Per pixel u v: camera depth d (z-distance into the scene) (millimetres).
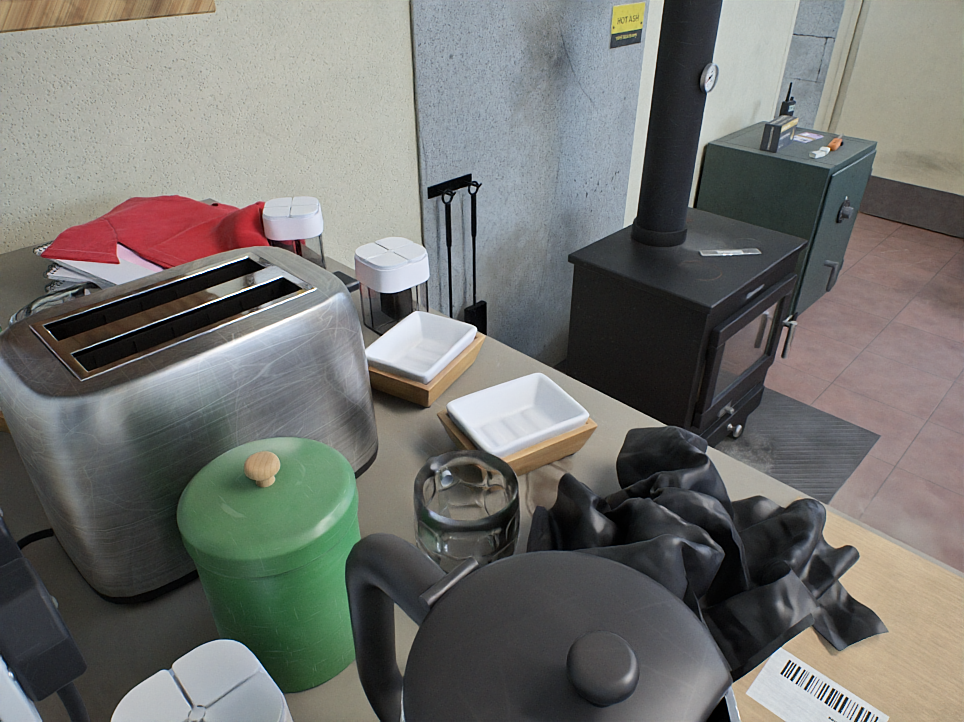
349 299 572
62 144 1100
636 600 268
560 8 1775
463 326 789
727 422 1850
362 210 1583
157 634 508
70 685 308
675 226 1719
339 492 430
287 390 536
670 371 1638
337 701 465
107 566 499
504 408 689
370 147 1531
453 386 773
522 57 1744
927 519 1832
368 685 383
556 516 567
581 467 660
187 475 499
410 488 636
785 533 538
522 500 623
